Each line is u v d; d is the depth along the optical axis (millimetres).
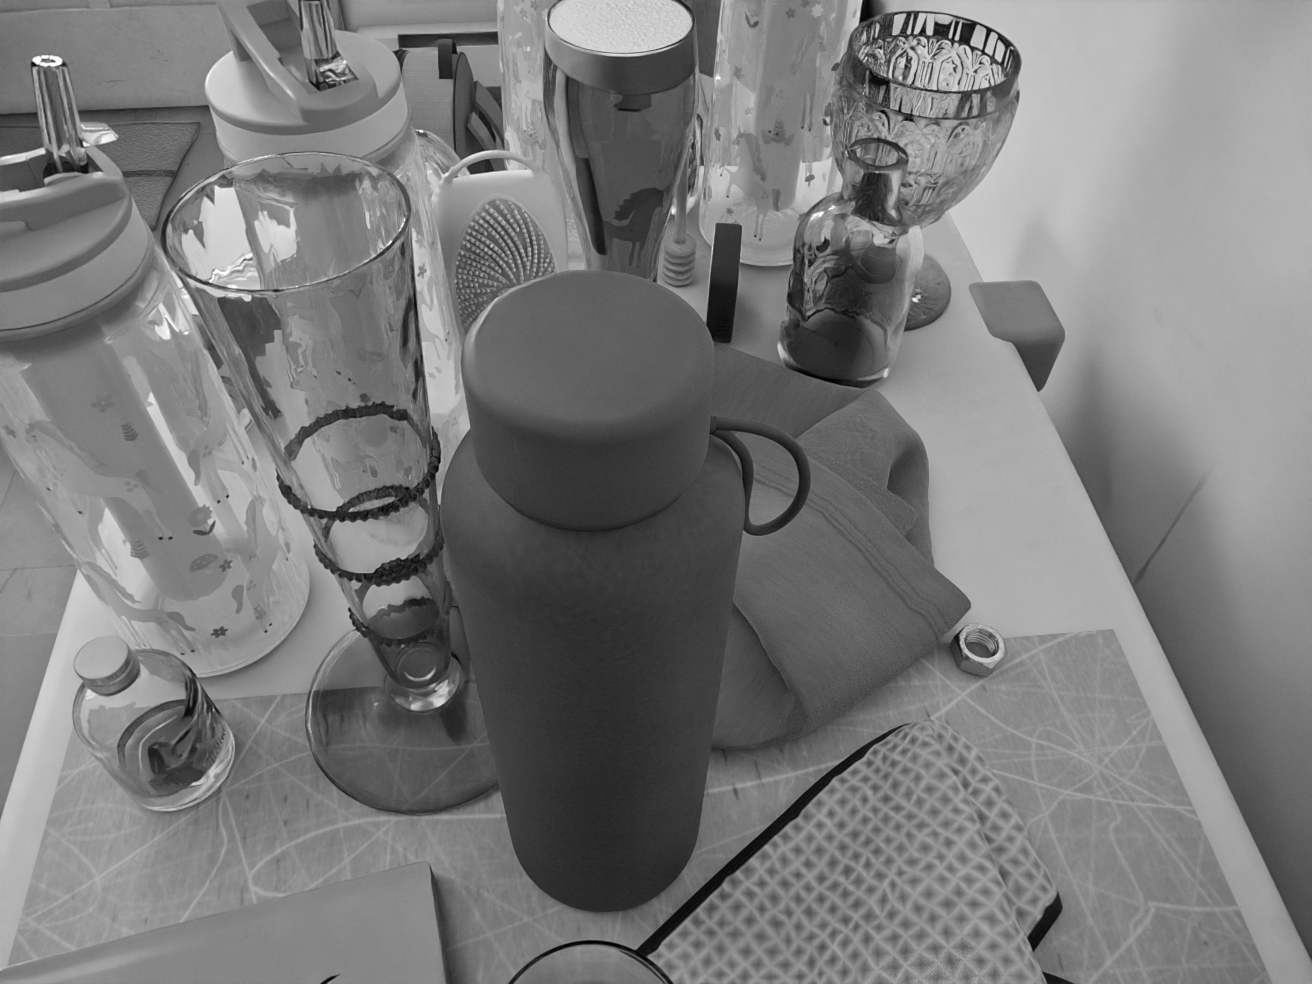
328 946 353
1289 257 490
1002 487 521
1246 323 524
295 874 385
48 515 366
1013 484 522
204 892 379
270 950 352
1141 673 452
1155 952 373
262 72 349
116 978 345
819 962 362
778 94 545
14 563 1509
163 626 406
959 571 486
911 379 571
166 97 2299
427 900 364
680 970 363
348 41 375
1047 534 502
